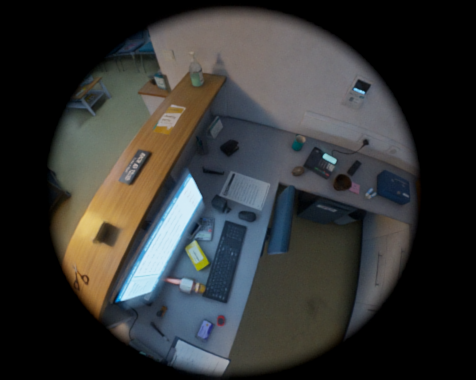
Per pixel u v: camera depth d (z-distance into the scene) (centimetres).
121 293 48.7
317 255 161.8
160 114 90.7
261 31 75.4
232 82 109.8
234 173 115.9
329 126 109.3
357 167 116.0
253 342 130.8
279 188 192.5
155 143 82.0
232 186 111.7
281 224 89.0
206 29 81.4
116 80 292.3
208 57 97.7
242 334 133.8
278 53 83.6
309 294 147.0
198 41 89.4
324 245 165.8
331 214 146.3
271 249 93.3
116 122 239.8
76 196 188.2
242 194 109.3
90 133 232.3
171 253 79.5
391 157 115.4
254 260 92.8
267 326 136.4
